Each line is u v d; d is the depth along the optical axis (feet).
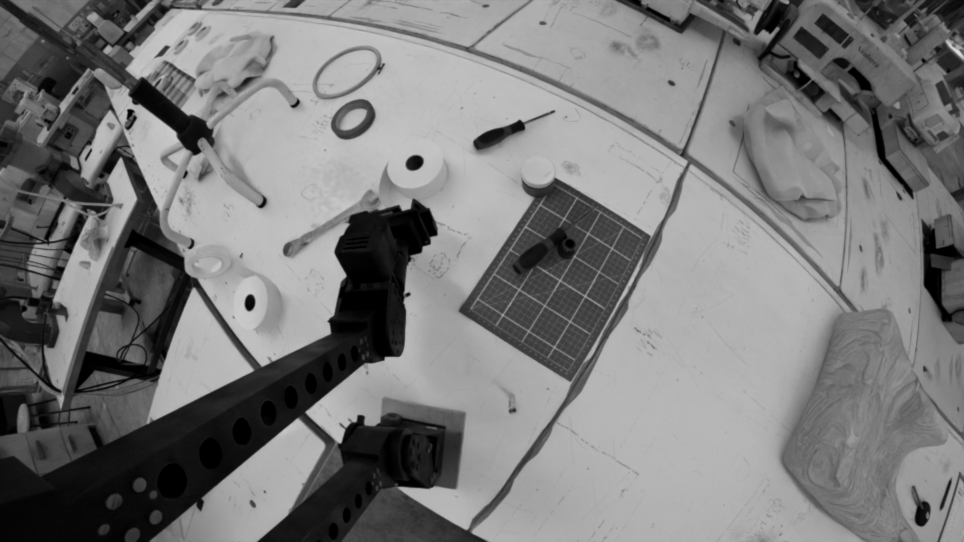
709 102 2.090
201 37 2.877
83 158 2.669
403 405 1.646
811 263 1.801
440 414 1.633
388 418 1.459
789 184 1.685
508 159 2.012
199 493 0.256
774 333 1.704
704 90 2.124
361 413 1.681
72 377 1.738
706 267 1.824
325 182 2.024
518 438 1.640
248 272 1.826
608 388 1.688
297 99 2.193
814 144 2.018
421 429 1.494
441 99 2.147
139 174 3.712
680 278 1.814
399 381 1.724
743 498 1.442
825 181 1.706
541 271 1.836
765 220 1.898
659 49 2.232
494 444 1.635
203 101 2.421
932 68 3.011
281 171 2.070
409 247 1.633
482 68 2.213
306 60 2.381
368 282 1.203
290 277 1.876
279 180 2.052
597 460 1.593
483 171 1.996
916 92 1.479
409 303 1.822
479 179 1.984
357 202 1.937
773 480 1.447
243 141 2.183
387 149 2.061
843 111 1.855
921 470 1.202
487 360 1.743
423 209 1.601
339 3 2.576
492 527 1.509
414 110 2.132
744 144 1.998
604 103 2.069
